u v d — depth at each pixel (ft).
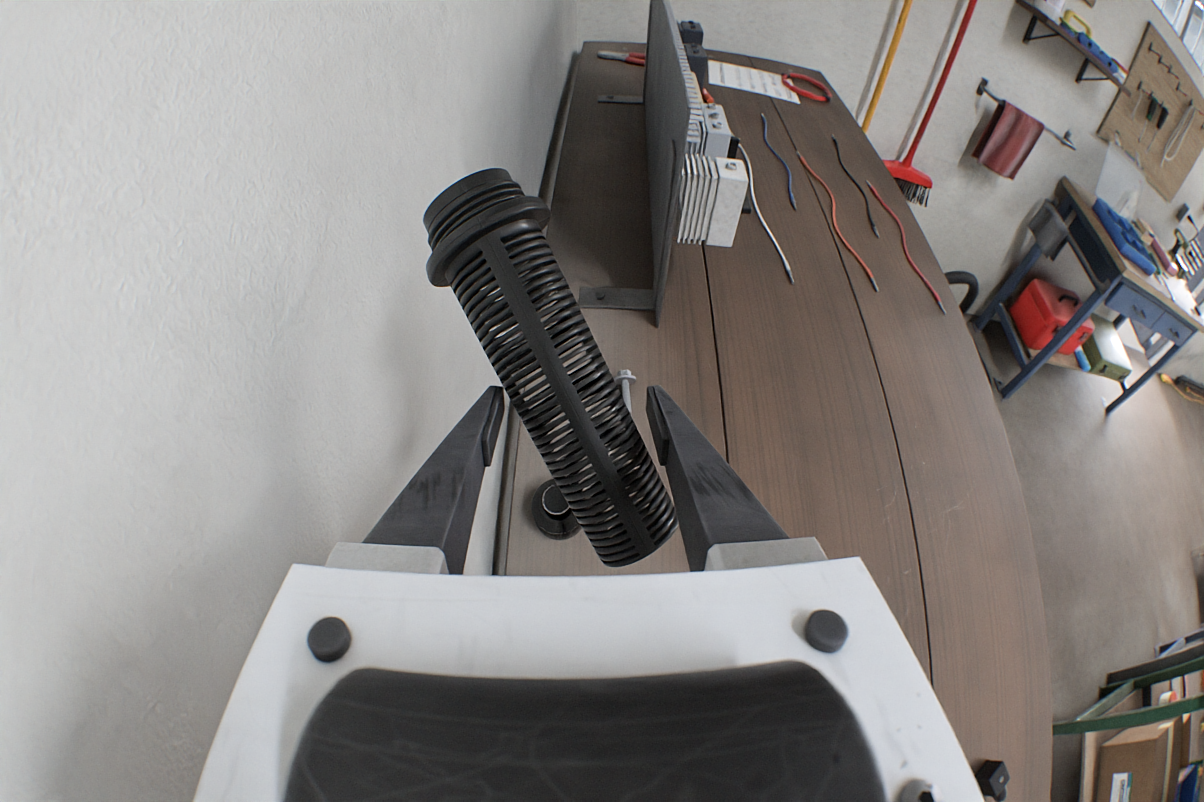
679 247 1.967
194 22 0.176
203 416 0.308
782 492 1.497
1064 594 3.948
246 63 0.264
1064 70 2.281
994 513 1.474
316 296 0.485
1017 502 1.496
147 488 0.238
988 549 1.411
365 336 0.625
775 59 3.262
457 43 0.797
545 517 1.343
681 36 2.030
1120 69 1.636
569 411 0.423
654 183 1.892
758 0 2.795
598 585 0.202
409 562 0.252
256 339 0.380
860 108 3.530
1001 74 2.696
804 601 0.196
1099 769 2.329
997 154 3.258
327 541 0.531
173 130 0.206
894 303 1.910
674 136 1.251
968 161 3.705
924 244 2.144
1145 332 6.078
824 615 0.181
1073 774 2.892
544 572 1.364
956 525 1.453
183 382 0.279
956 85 3.003
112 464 0.199
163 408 0.256
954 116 3.305
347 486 0.589
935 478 1.534
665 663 0.170
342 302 0.550
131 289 0.206
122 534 0.206
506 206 0.379
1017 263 4.754
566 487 0.458
